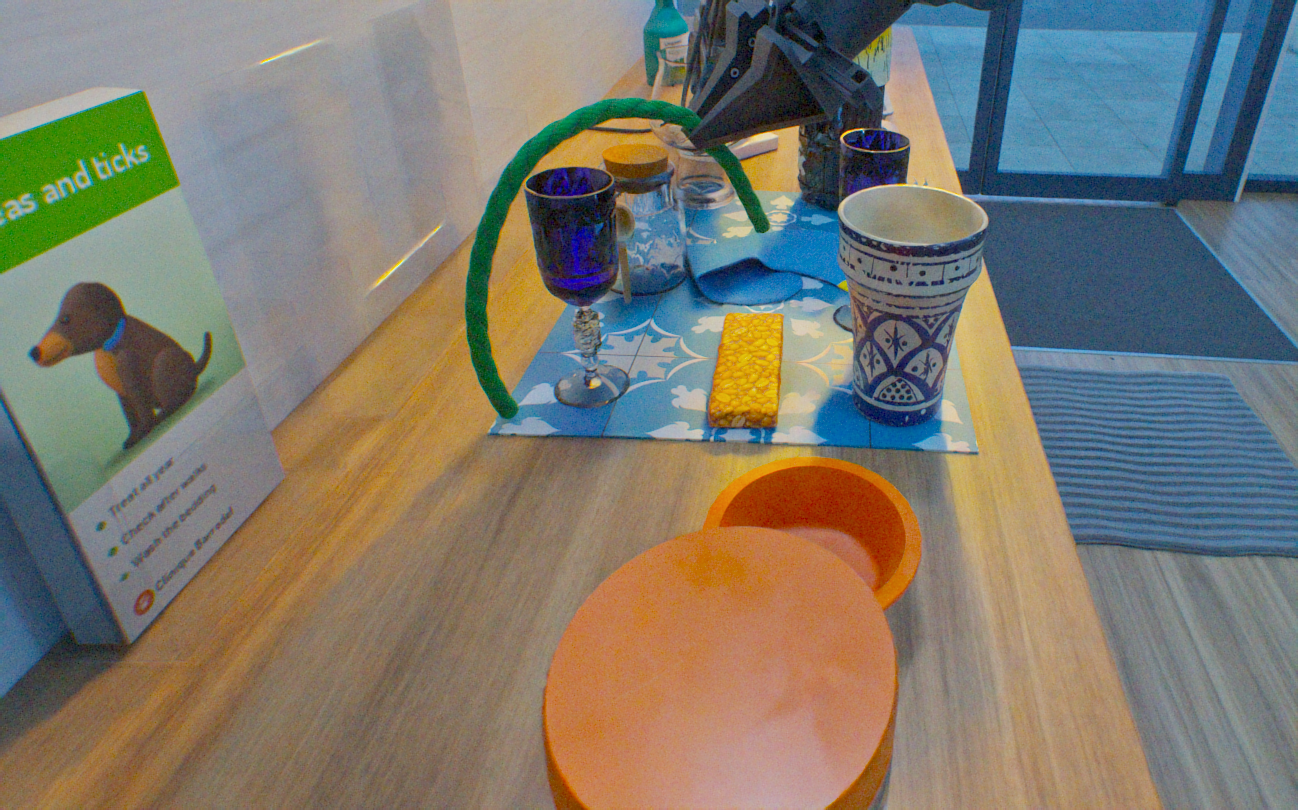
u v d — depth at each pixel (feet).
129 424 1.202
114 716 1.150
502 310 2.060
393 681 1.193
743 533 0.872
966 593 1.350
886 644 0.763
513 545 1.405
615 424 1.677
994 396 1.822
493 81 2.570
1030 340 7.547
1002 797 1.082
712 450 1.625
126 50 1.308
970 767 1.111
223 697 1.173
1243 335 7.798
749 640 0.761
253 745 1.117
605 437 1.648
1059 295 8.325
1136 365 7.289
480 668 1.210
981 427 1.724
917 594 1.343
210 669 1.209
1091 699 1.204
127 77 1.311
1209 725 4.407
